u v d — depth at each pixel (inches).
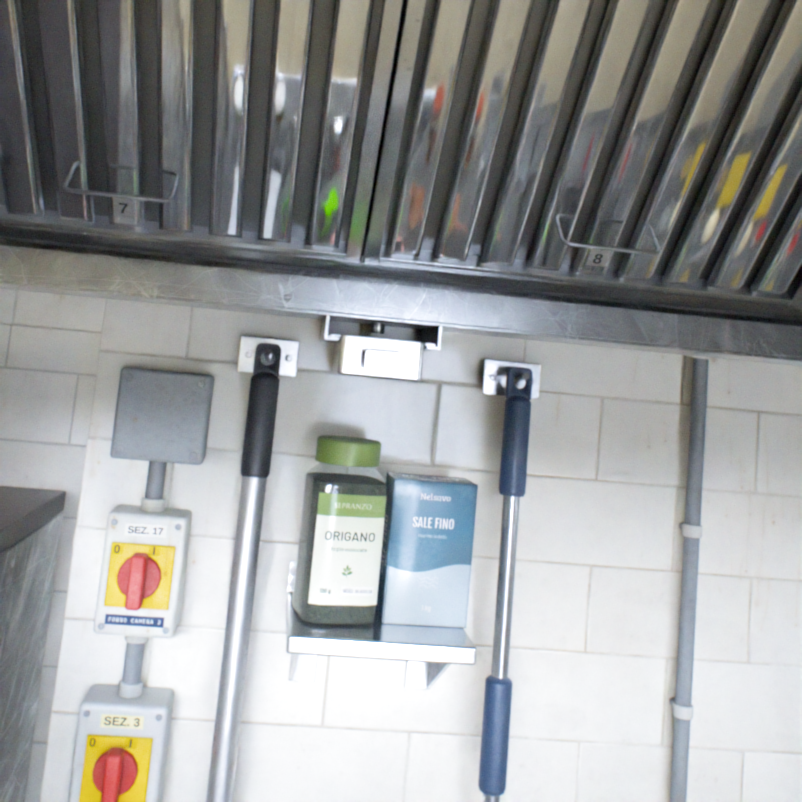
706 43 32.85
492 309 38.50
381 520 36.94
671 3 31.23
